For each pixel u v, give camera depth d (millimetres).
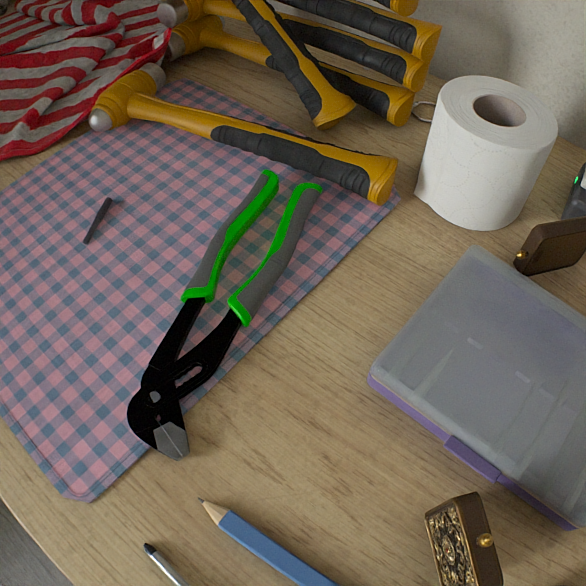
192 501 277
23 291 360
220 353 323
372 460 293
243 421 308
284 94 511
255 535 261
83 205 413
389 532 267
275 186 402
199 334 341
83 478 280
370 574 253
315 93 441
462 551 215
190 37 531
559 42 430
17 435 293
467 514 215
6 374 319
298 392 320
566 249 355
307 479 287
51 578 884
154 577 250
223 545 263
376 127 479
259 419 309
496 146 327
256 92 513
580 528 261
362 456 295
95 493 275
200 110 441
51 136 466
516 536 261
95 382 318
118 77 474
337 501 279
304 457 295
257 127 422
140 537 263
